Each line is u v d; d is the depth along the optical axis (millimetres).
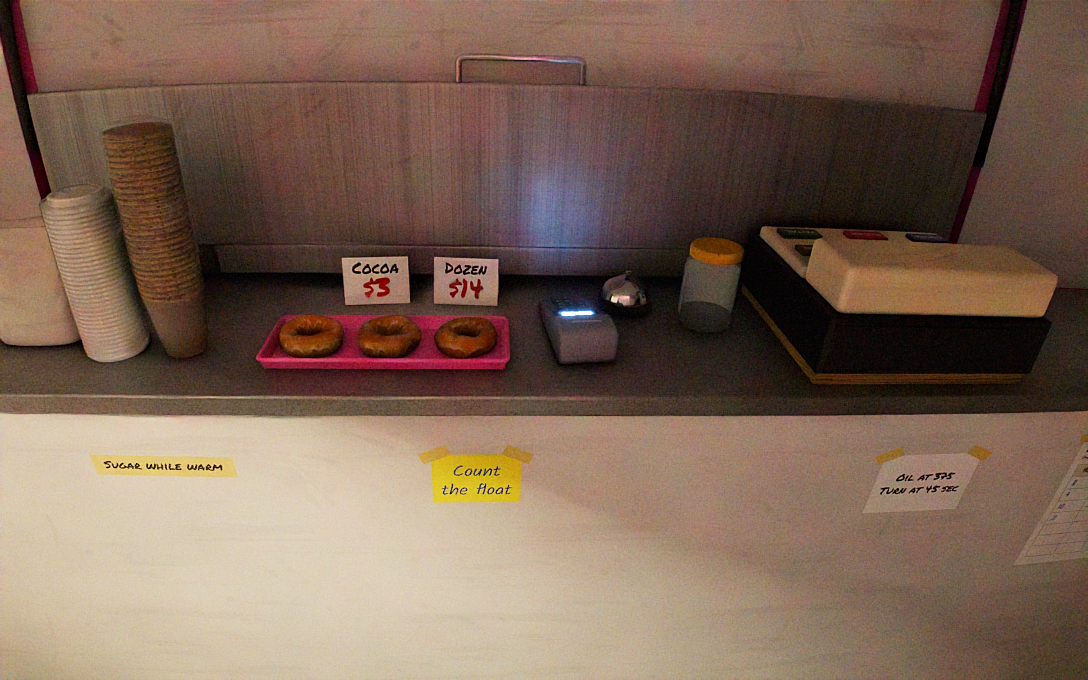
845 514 932
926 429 856
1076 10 902
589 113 945
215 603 983
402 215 1014
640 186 1005
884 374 830
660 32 947
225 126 932
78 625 1011
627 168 989
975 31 948
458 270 996
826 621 1065
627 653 1082
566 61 911
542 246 1050
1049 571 1041
